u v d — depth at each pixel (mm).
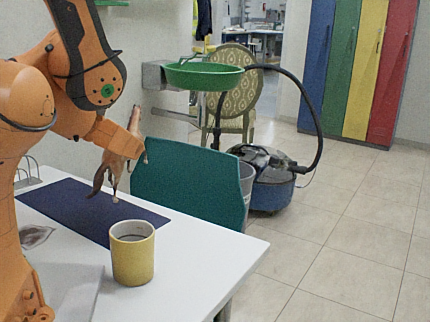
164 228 893
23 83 417
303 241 2262
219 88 1351
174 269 753
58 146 1240
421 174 3384
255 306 1730
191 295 686
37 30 1072
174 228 896
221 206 1209
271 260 2070
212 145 2602
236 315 1671
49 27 1103
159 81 1471
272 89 6855
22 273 545
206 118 2999
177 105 1763
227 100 2927
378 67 3739
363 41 3723
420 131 4049
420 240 2322
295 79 2300
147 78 1495
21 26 1026
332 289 1862
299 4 4312
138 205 990
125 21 1362
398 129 4162
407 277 1967
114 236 710
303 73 4123
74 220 897
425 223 2530
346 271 2003
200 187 1243
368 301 1786
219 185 1201
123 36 1372
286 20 4433
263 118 4890
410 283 1920
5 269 514
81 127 721
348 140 4124
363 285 1898
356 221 2517
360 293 1839
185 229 894
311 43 3987
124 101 1459
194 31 4520
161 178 1301
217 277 737
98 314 626
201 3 4588
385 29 3583
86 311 610
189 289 700
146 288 696
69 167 1301
